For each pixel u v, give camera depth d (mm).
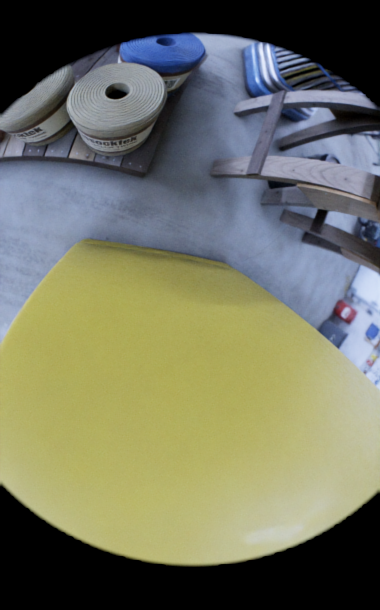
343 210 367
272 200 734
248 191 785
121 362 187
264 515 59
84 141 303
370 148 882
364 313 2069
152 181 603
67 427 96
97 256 462
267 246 1037
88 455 84
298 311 1710
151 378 182
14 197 363
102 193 548
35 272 566
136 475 84
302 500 66
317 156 469
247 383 217
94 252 485
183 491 81
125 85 160
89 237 618
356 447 116
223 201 770
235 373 230
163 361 212
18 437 60
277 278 1246
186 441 126
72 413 110
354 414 180
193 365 222
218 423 152
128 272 427
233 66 301
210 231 834
